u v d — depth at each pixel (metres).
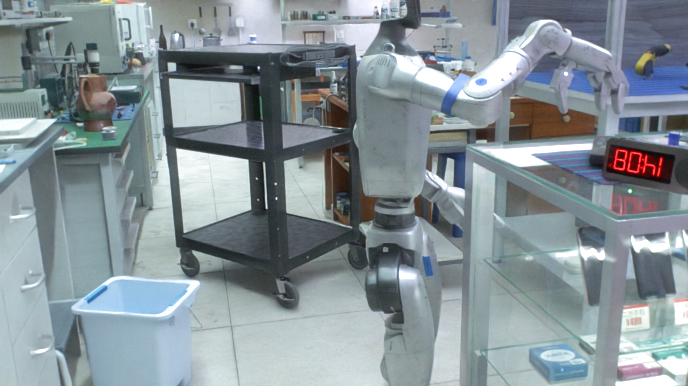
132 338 2.031
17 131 1.899
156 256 3.427
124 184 2.583
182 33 7.052
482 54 7.857
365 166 1.318
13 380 1.548
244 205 4.298
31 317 1.744
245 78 2.560
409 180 1.322
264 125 2.610
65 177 2.419
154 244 3.606
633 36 3.137
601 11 3.072
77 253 2.498
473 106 1.085
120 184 2.584
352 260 3.209
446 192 1.602
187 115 6.741
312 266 3.250
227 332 2.599
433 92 1.121
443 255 2.892
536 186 1.168
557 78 1.192
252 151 2.687
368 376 2.266
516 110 3.460
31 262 1.786
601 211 0.982
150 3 6.907
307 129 3.123
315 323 2.658
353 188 3.088
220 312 2.773
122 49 4.219
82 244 2.494
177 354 2.135
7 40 3.428
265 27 7.226
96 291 2.164
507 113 3.045
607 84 1.191
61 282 2.362
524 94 2.790
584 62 1.166
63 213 2.450
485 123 1.115
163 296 2.245
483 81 1.092
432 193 1.601
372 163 1.311
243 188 4.711
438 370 2.295
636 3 3.097
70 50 3.753
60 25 3.960
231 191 4.639
